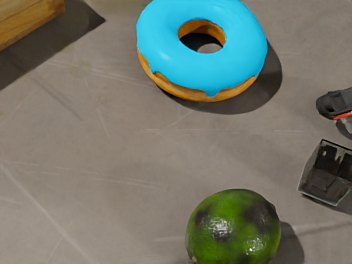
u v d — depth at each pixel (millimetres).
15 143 342
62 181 330
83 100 363
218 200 283
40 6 372
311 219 329
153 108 364
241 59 346
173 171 340
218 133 357
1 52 380
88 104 362
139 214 323
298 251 317
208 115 364
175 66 341
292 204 333
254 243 270
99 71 377
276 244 281
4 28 360
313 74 390
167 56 343
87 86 369
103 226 317
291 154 353
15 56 379
